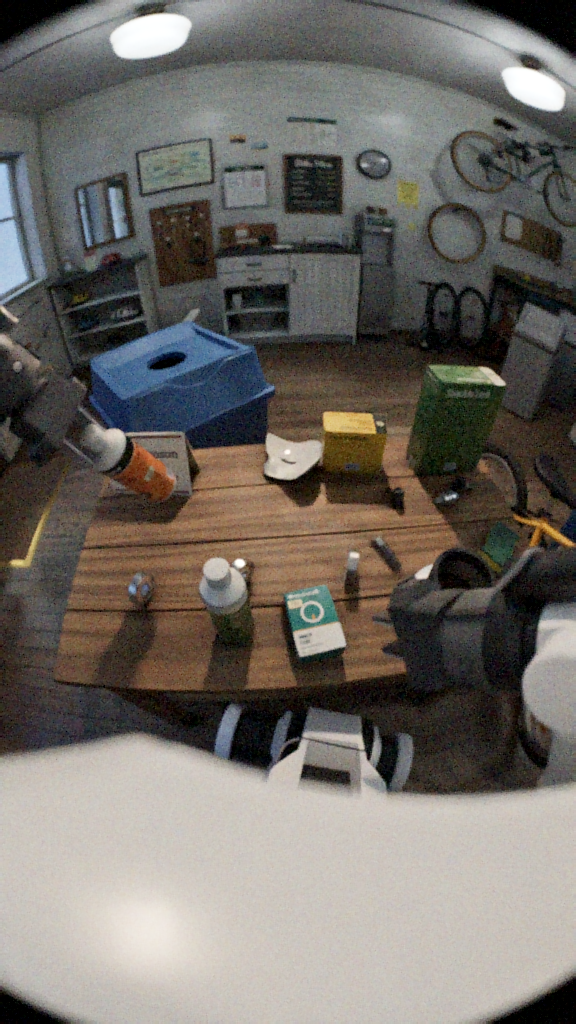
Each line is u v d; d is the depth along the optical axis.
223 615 0.480
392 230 2.283
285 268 2.421
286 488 0.807
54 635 1.303
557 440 2.097
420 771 0.945
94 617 0.608
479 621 0.232
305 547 0.702
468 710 1.066
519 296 2.840
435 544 0.694
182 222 2.338
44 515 1.755
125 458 0.456
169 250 2.533
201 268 2.715
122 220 2.218
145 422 0.914
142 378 0.998
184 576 0.667
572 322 1.910
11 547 1.611
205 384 0.975
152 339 1.161
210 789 0.051
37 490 1.894
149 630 0.594
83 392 0.396
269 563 0.681
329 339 3.005
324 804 0.050
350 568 0.604
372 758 0.524
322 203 2.286
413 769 0.954
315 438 2.076
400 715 1.090
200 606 0.625
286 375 2.596
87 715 1.091
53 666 1.210
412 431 0.801
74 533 1.670
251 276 2.459
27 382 0.308
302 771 0.468
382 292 2.732
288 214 2.379
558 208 1.858
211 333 1.158
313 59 1.005
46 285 2.297
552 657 0.145
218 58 0.933
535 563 0.195
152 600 0.634
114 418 1.017
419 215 2.319
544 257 2.316
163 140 1.664
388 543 0.701
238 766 0.870
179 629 0.596
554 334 1.717
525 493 1.136
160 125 1.528
